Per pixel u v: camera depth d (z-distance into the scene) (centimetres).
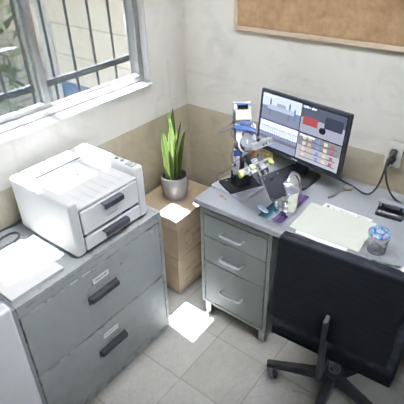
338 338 152.8
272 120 219.9
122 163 189.4
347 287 142.4
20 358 151.7
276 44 217.5
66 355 183.9
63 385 187.9
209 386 211.5
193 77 258.7
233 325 241.9
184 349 229.5
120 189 181.8
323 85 211.9
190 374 217.1
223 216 206.6
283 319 163.6
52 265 171.3
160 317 232.5
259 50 224.6
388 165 198.7
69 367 187.2
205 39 241.9
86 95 214.0
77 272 173.2
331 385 197.2
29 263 172.6
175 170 243.7
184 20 245.0
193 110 269.9
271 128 221.9
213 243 219.4
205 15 235.3
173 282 261.0
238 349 228.7
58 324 173.8
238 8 220.0
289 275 153.7
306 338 173.4
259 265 205.9
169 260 252.9
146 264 207.7
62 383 186.9
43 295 163.0
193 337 235.7
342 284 143.0
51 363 177.7
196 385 212.1
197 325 242.4
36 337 166.8
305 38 204.9
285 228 189.3
